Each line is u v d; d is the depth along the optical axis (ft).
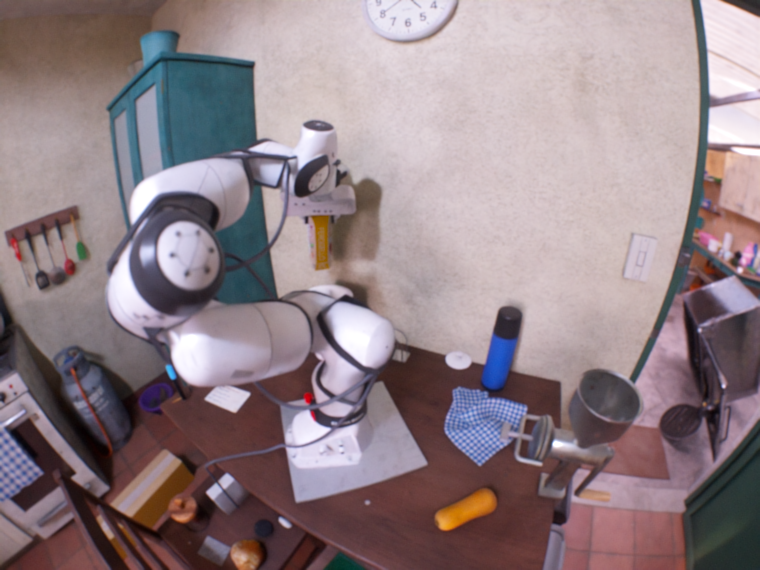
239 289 3.638
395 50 2.259
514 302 2.652
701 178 1.381
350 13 2.262
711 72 2.833
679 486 2.541
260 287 3.971
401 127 2.549
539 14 1.573
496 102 2.074
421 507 1.653
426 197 2.705
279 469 1.940
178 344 0.939
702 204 8.101
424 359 3.172
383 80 2.435
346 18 2.302
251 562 1.696
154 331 0.871
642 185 1.709
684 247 1.639
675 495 2.440
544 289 2.460
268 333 1.176
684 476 2.650
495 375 2.546
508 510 1.533
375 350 1.523
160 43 2.259
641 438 3.736
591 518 2.764
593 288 2.215
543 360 2.695
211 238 0.898
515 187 2.278
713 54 2.255
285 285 4.150
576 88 1.708
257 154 1.439
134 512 2.509
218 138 2.902
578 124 1.818
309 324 1.445
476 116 2.202
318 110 2.870
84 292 3.972
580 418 1.214
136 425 4.504
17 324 2.716
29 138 2.449
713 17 1.468
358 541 1.434
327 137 1.895
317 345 1.656
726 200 5.827
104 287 4.358
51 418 2.343
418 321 3.274
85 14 2.394
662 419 3.868
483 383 2.689
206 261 0.834
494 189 2.374
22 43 1.620
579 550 2.374
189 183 1.033
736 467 1.455
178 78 2.237
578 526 2.721
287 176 1.737
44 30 1.868
